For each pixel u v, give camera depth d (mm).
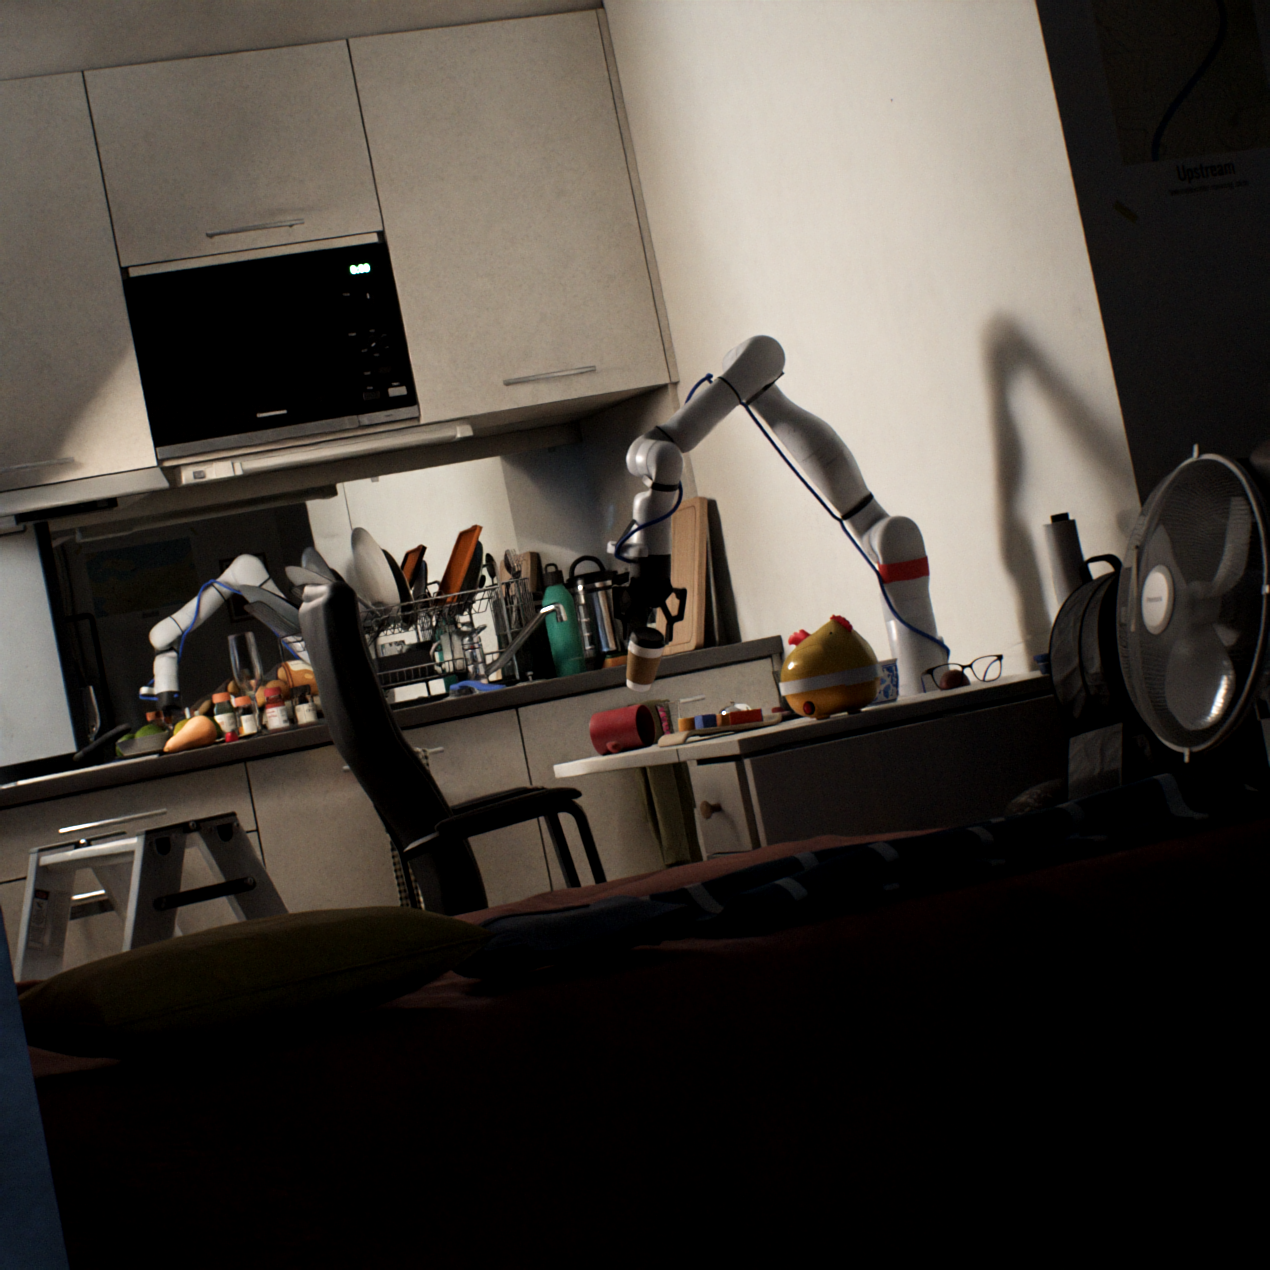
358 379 7056
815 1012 2949
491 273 7189
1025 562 5983
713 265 7045
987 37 5799
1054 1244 3002
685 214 7138
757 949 2994
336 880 6658
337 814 6675
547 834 6822
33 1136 1462
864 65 6249
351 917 2919
